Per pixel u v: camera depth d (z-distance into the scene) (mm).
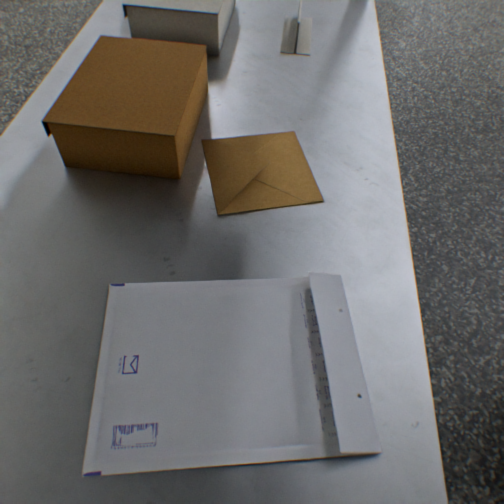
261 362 438
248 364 436
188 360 436
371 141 676
